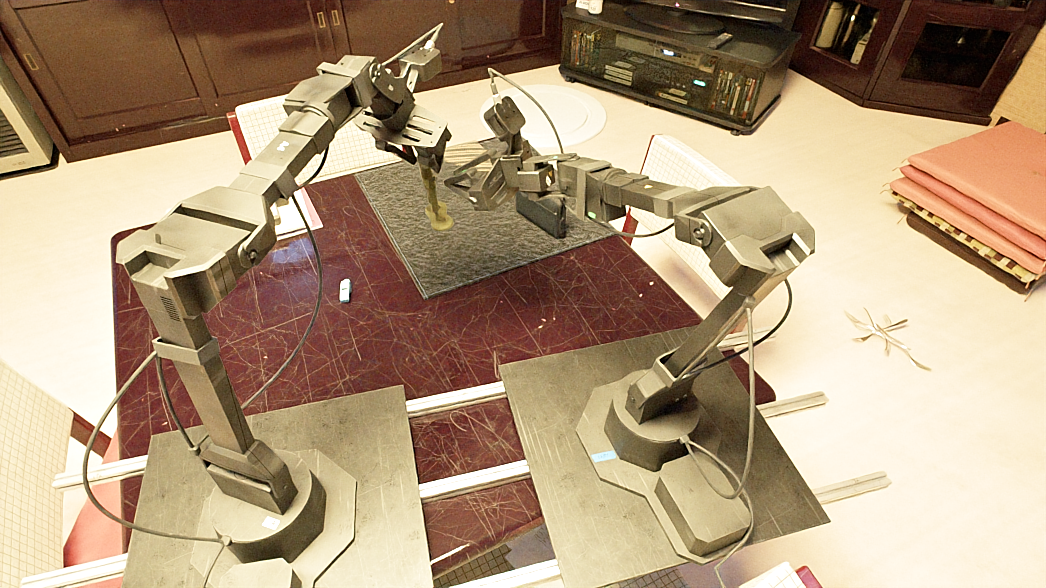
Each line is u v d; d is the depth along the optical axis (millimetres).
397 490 837
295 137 643
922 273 2078
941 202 2056
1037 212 1853
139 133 2581
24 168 2463
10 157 2416
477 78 3120
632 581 1030
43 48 2284
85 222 2248
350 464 865
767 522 808
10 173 2474
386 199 1372
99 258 2102
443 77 3032
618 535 793
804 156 2621
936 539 1407
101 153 2565
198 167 2522
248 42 2555
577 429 899
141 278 517
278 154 626
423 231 1288
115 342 1067
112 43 2369
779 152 2644
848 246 2180
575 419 923
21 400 1005
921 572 1353
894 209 2345
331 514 802
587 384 971
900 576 1346
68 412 1112
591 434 893
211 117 2674
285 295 1151
